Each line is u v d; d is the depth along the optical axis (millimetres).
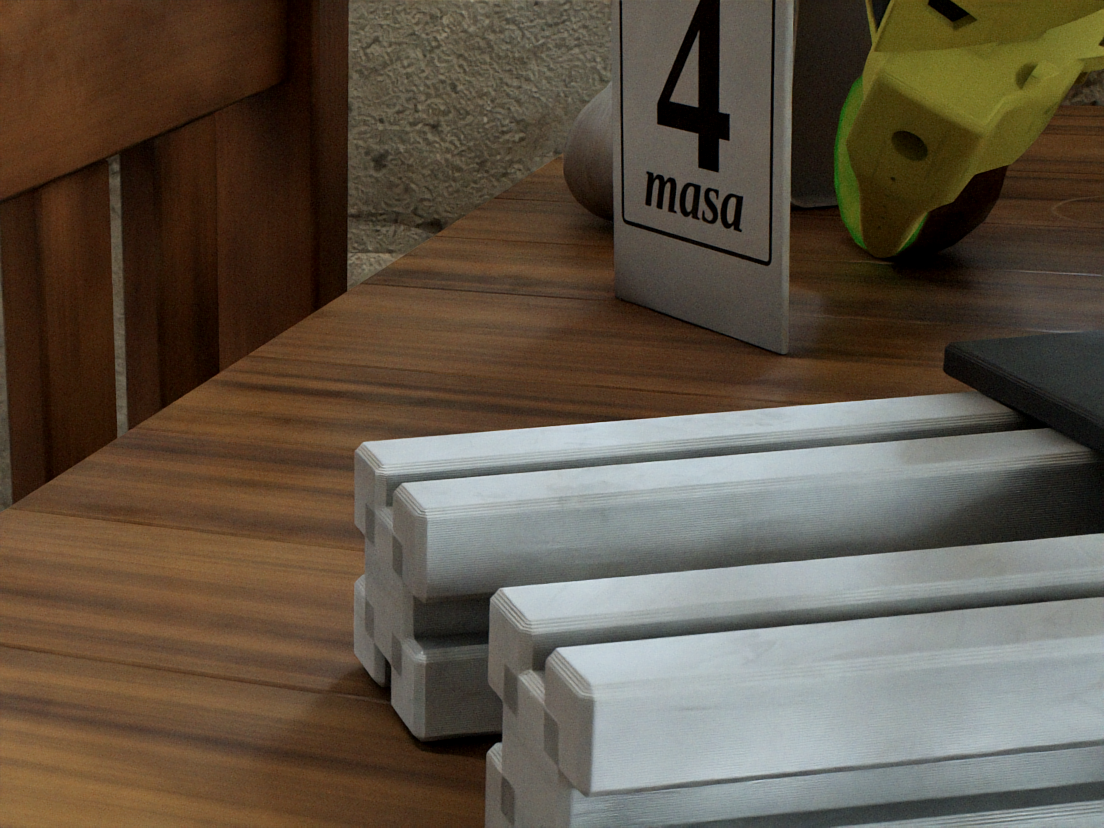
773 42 592
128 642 445
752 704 316
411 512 384
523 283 700
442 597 386
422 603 394
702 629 338
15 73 633
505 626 341
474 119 1066
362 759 393
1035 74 605
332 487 527
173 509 516
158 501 522
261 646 441
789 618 340
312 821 372
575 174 759
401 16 1066
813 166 785
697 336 638
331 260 847
